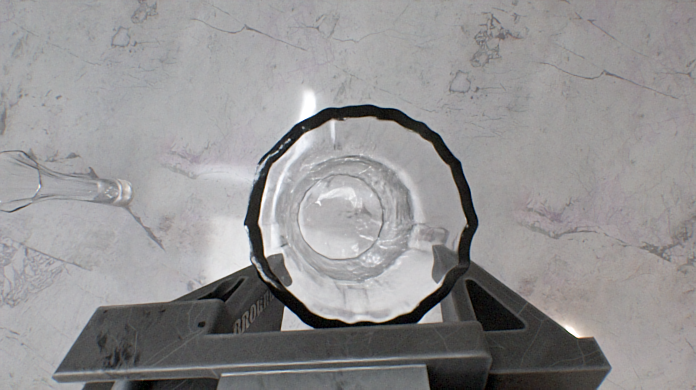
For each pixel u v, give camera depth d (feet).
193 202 2.098
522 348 0.288
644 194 1.918
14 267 2.152
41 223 2.159
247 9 2.155
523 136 1.985
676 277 1.878
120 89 2.180
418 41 2.065
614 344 1.878
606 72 1.976
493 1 2.049
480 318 0.367
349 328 0.231
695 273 1.873
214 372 0.226
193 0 2.185
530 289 1.927
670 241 1.892
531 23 2.025
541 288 1.924
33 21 2.255
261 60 2.127
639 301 1.883
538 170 1.967
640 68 1.964
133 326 0.254
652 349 1.863
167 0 2.198
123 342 0.244
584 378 0.279
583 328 1.894
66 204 2.155
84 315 2.100
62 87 2.209
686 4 1.969
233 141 2.106
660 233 1.899
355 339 0.225
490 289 0.339
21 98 2.225
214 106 2.129
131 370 0.227
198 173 2.108
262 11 2.148
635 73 1.964
